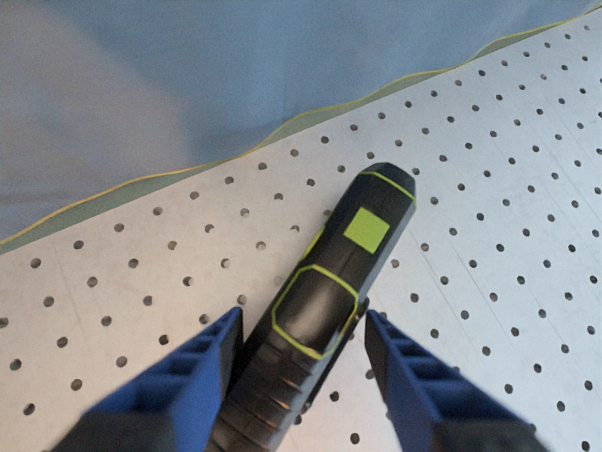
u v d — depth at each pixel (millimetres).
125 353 160
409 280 185
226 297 172
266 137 194
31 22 80
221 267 176
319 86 181
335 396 171
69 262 168
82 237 172
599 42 250
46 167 137
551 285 193
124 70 103
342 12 134
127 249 173
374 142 206
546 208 207
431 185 202
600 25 255
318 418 162
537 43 243
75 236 172
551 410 175
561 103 234
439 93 221
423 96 219
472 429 66
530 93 230
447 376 90
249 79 133
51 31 84
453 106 220
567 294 196
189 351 105
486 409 77
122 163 161
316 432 160
